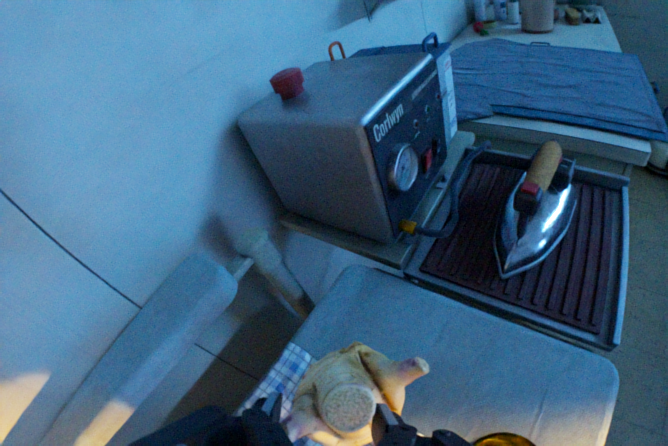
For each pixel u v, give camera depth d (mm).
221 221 536
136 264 427
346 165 369
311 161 409
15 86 235
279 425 104
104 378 290
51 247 319
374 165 346
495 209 459
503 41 951
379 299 410
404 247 462
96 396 274
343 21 619
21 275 291
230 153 511
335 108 340
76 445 235
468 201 496
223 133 488
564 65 689
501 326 322
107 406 262
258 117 416
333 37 612
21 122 253
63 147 303
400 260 449
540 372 268
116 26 303
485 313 345
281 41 515
